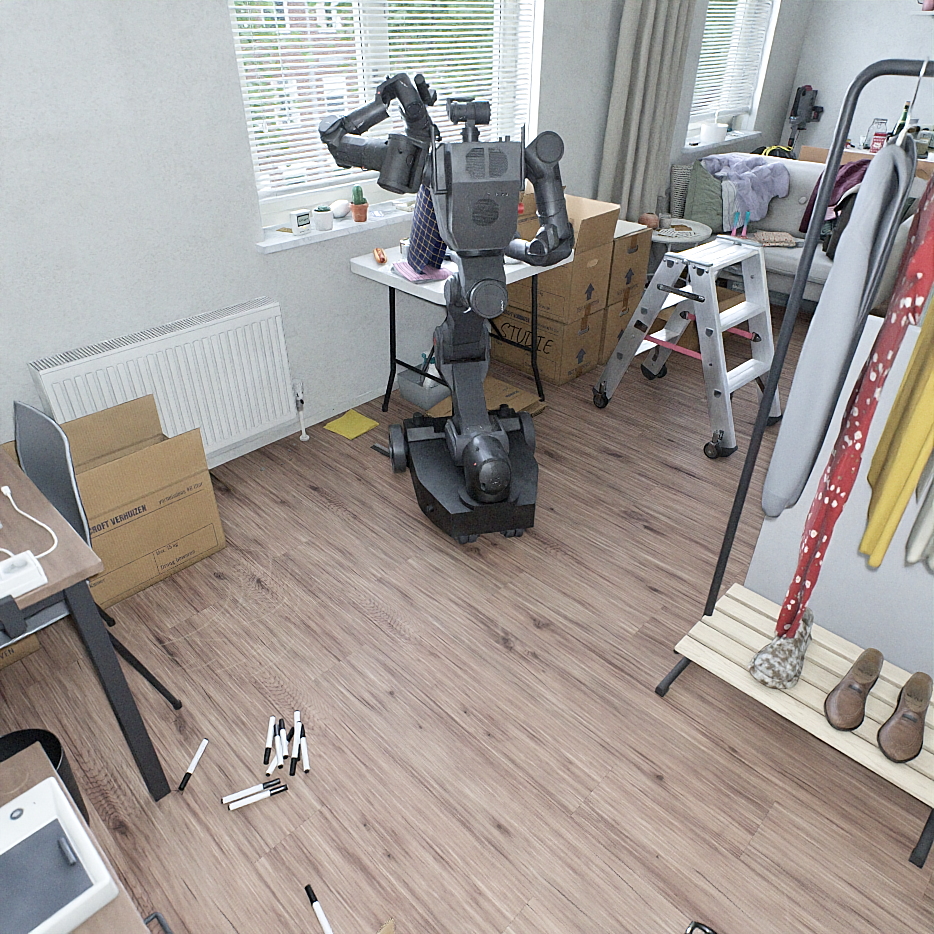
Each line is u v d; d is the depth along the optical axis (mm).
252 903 1466
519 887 1497
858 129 5082
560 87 3444
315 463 2872
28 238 2061
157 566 2245
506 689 1931
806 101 5122
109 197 2175
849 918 1452
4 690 1912
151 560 2220
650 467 2871
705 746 1788
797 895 1489
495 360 3724
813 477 1956
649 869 1531
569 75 3457
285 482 2756
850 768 1740
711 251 2854
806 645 1827
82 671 1969
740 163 4367
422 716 1855
